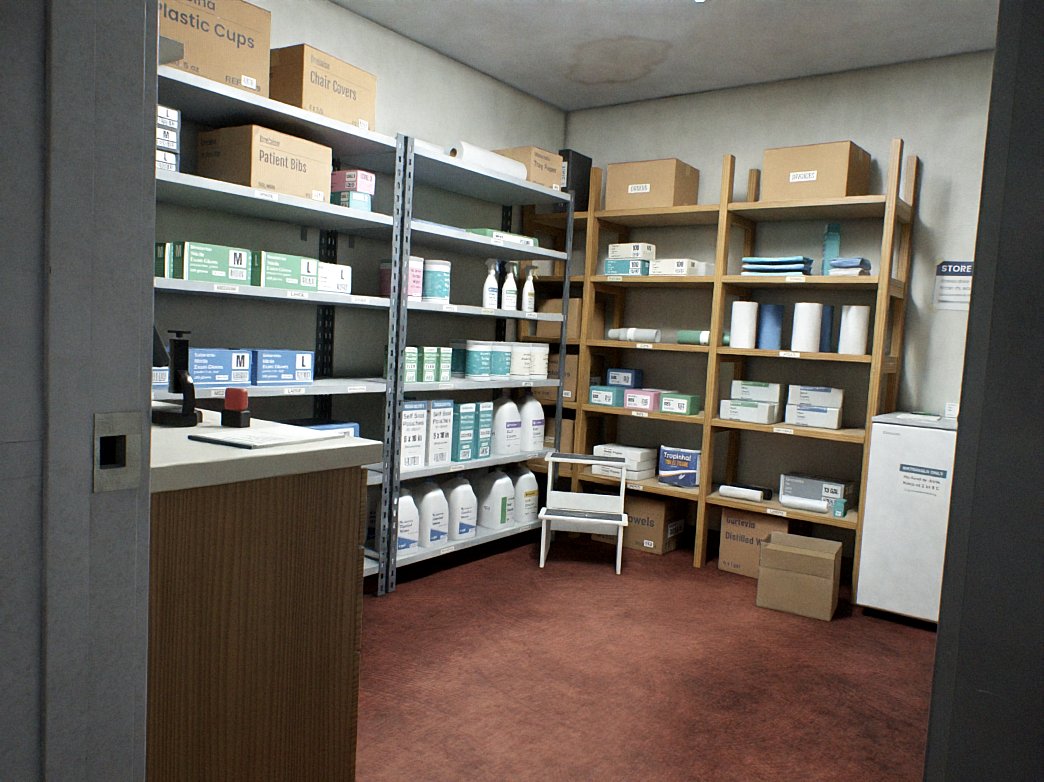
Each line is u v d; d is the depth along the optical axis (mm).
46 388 626
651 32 3442
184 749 1130
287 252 3249
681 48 3609
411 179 3158
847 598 3533
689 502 4340
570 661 2683
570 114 4725
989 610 1144
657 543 4092
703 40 3500
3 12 585
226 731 1184
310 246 3338
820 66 3741
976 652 1156
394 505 3249
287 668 1265
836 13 3144
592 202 4186
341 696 1364
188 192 2563
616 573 3709
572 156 4380
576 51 3721
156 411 1431
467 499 3668
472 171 3464
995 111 1120
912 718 2401
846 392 3829
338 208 2884
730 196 3766
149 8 677
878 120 3706
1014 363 1117
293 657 1273
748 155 4083
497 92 4217
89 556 672
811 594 3248
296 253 3285
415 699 2347
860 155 3556
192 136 2876
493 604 3202
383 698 2342
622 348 4561
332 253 3430
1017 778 1130
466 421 3622
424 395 3979
